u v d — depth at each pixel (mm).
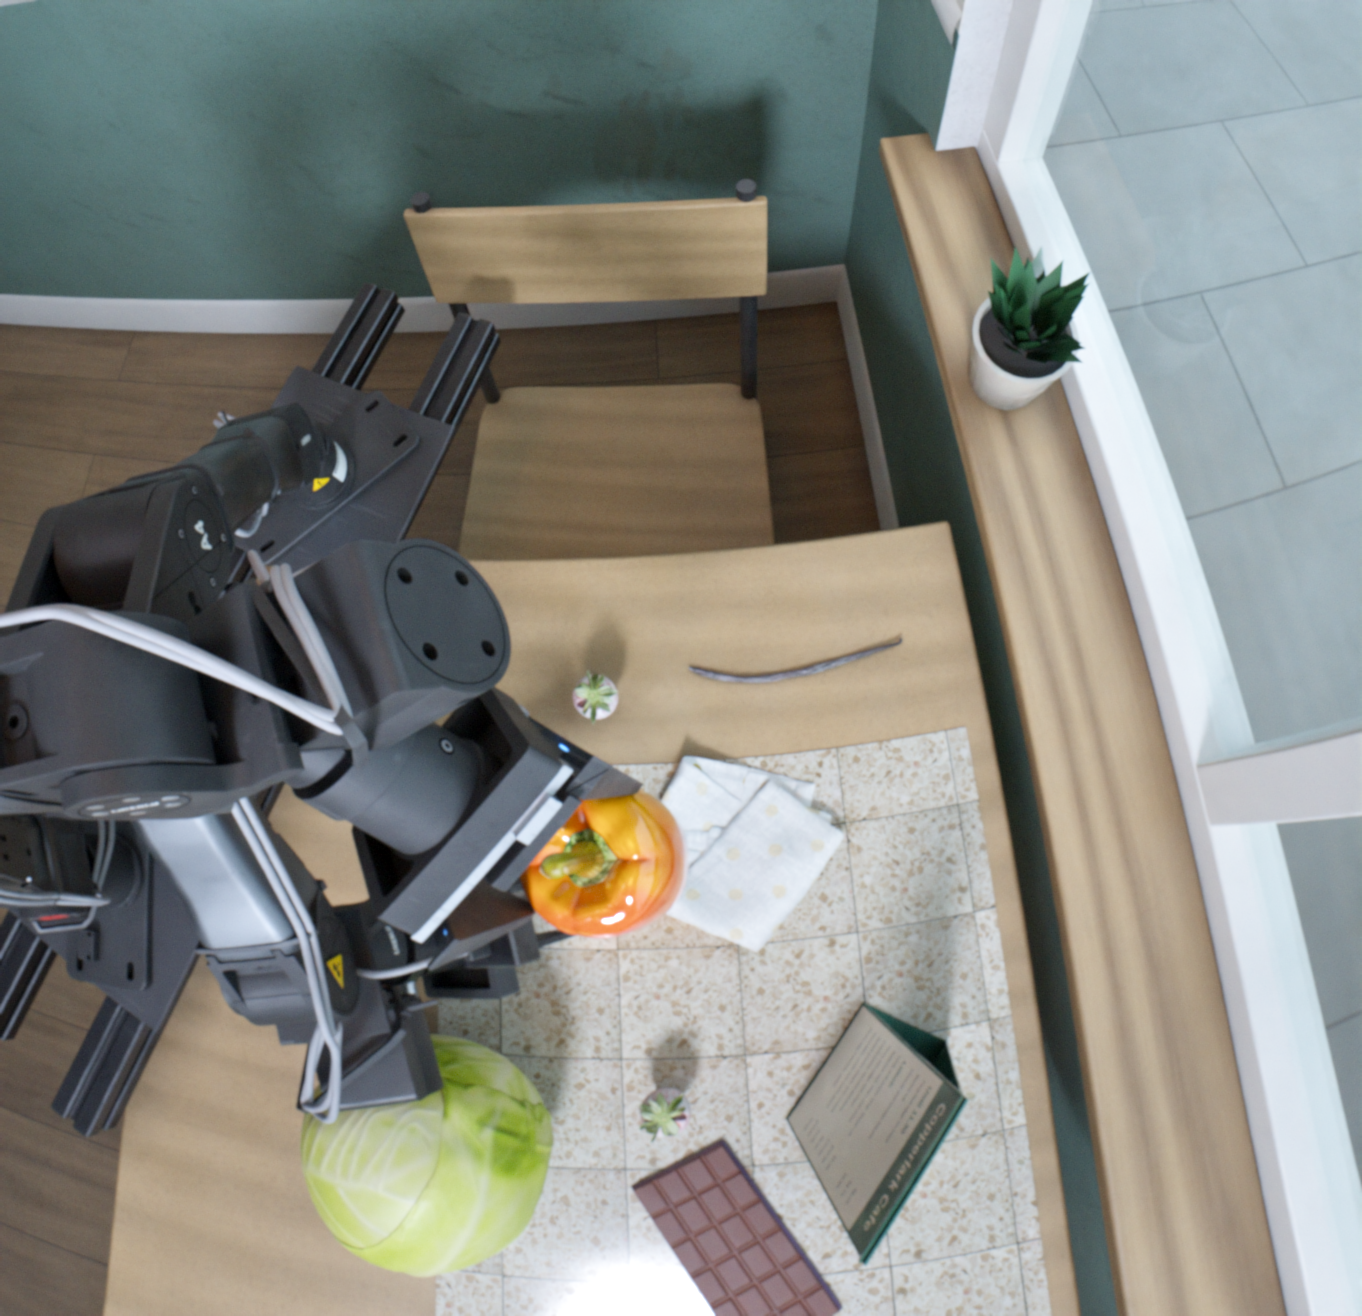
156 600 290
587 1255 229
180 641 199
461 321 819
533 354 1617
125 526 331
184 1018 346
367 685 213
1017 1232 210
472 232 890
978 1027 335
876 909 419
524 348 1629
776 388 1515
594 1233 242
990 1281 187
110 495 353
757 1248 226
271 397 1565
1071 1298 167
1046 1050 429
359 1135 235
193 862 254
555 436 1036
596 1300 203
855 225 1438
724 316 1647
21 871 288
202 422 1521
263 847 278
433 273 930
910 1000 361
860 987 374
